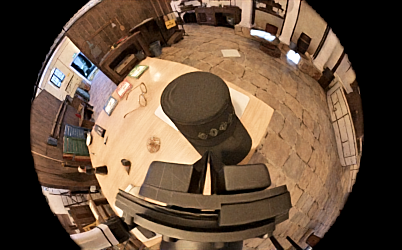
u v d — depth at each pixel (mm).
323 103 748
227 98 155
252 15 971
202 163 89
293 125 860
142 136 311
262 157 857
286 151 802
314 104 822
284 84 1048
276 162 800
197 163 89
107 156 321
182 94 198
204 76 203
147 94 370
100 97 1960
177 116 170
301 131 805
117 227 99
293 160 741
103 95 1923
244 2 653
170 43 1904
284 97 993
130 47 1416
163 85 367
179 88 214
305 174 619
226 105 154
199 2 1466
